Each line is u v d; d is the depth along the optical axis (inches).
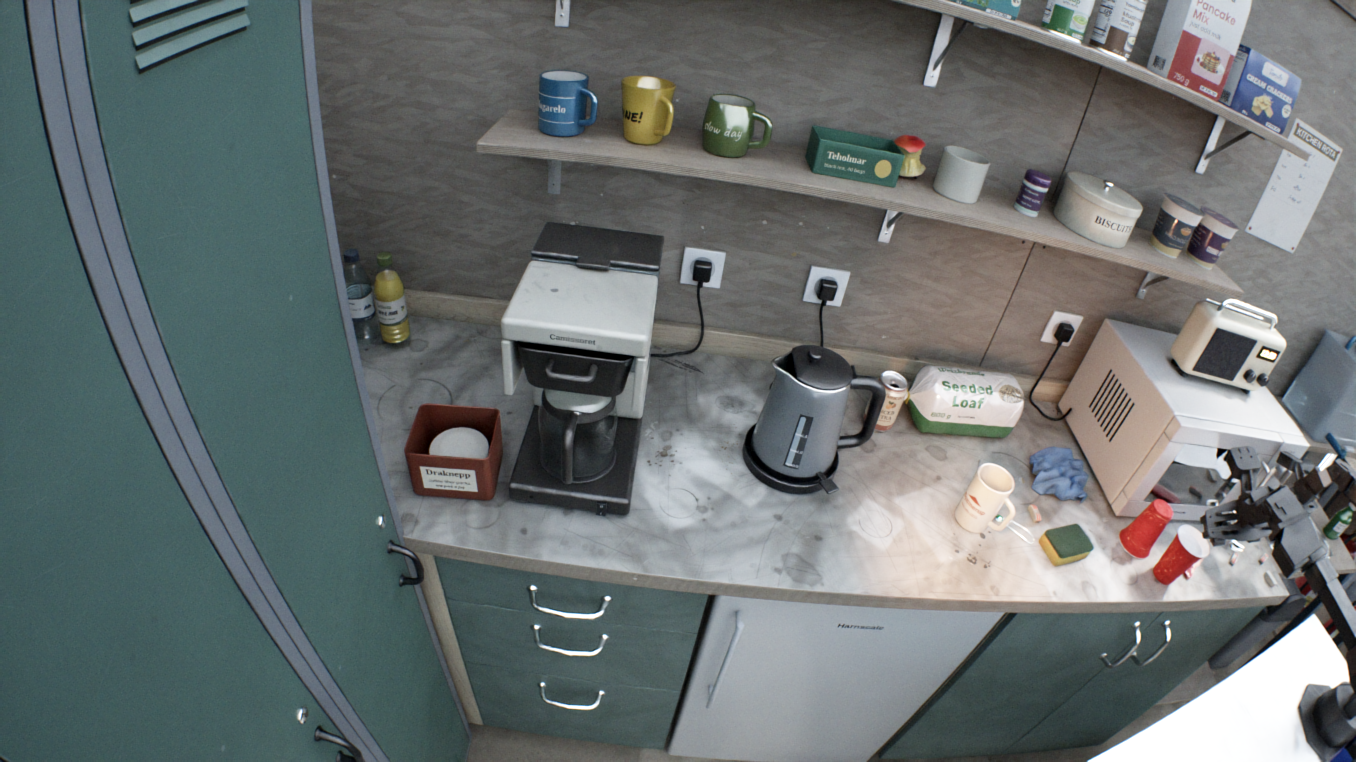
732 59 41.41
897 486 46.51
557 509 40.88
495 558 37.97
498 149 38.10
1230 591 41.03
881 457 48.74
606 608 41.03
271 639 22.17
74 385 11.68
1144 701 54.11
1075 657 46.60
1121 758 32.74
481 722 57.71
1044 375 56.76
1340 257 45.28
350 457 29.12
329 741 25.93
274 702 22.14
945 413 49.48
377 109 43.86
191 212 15.51
